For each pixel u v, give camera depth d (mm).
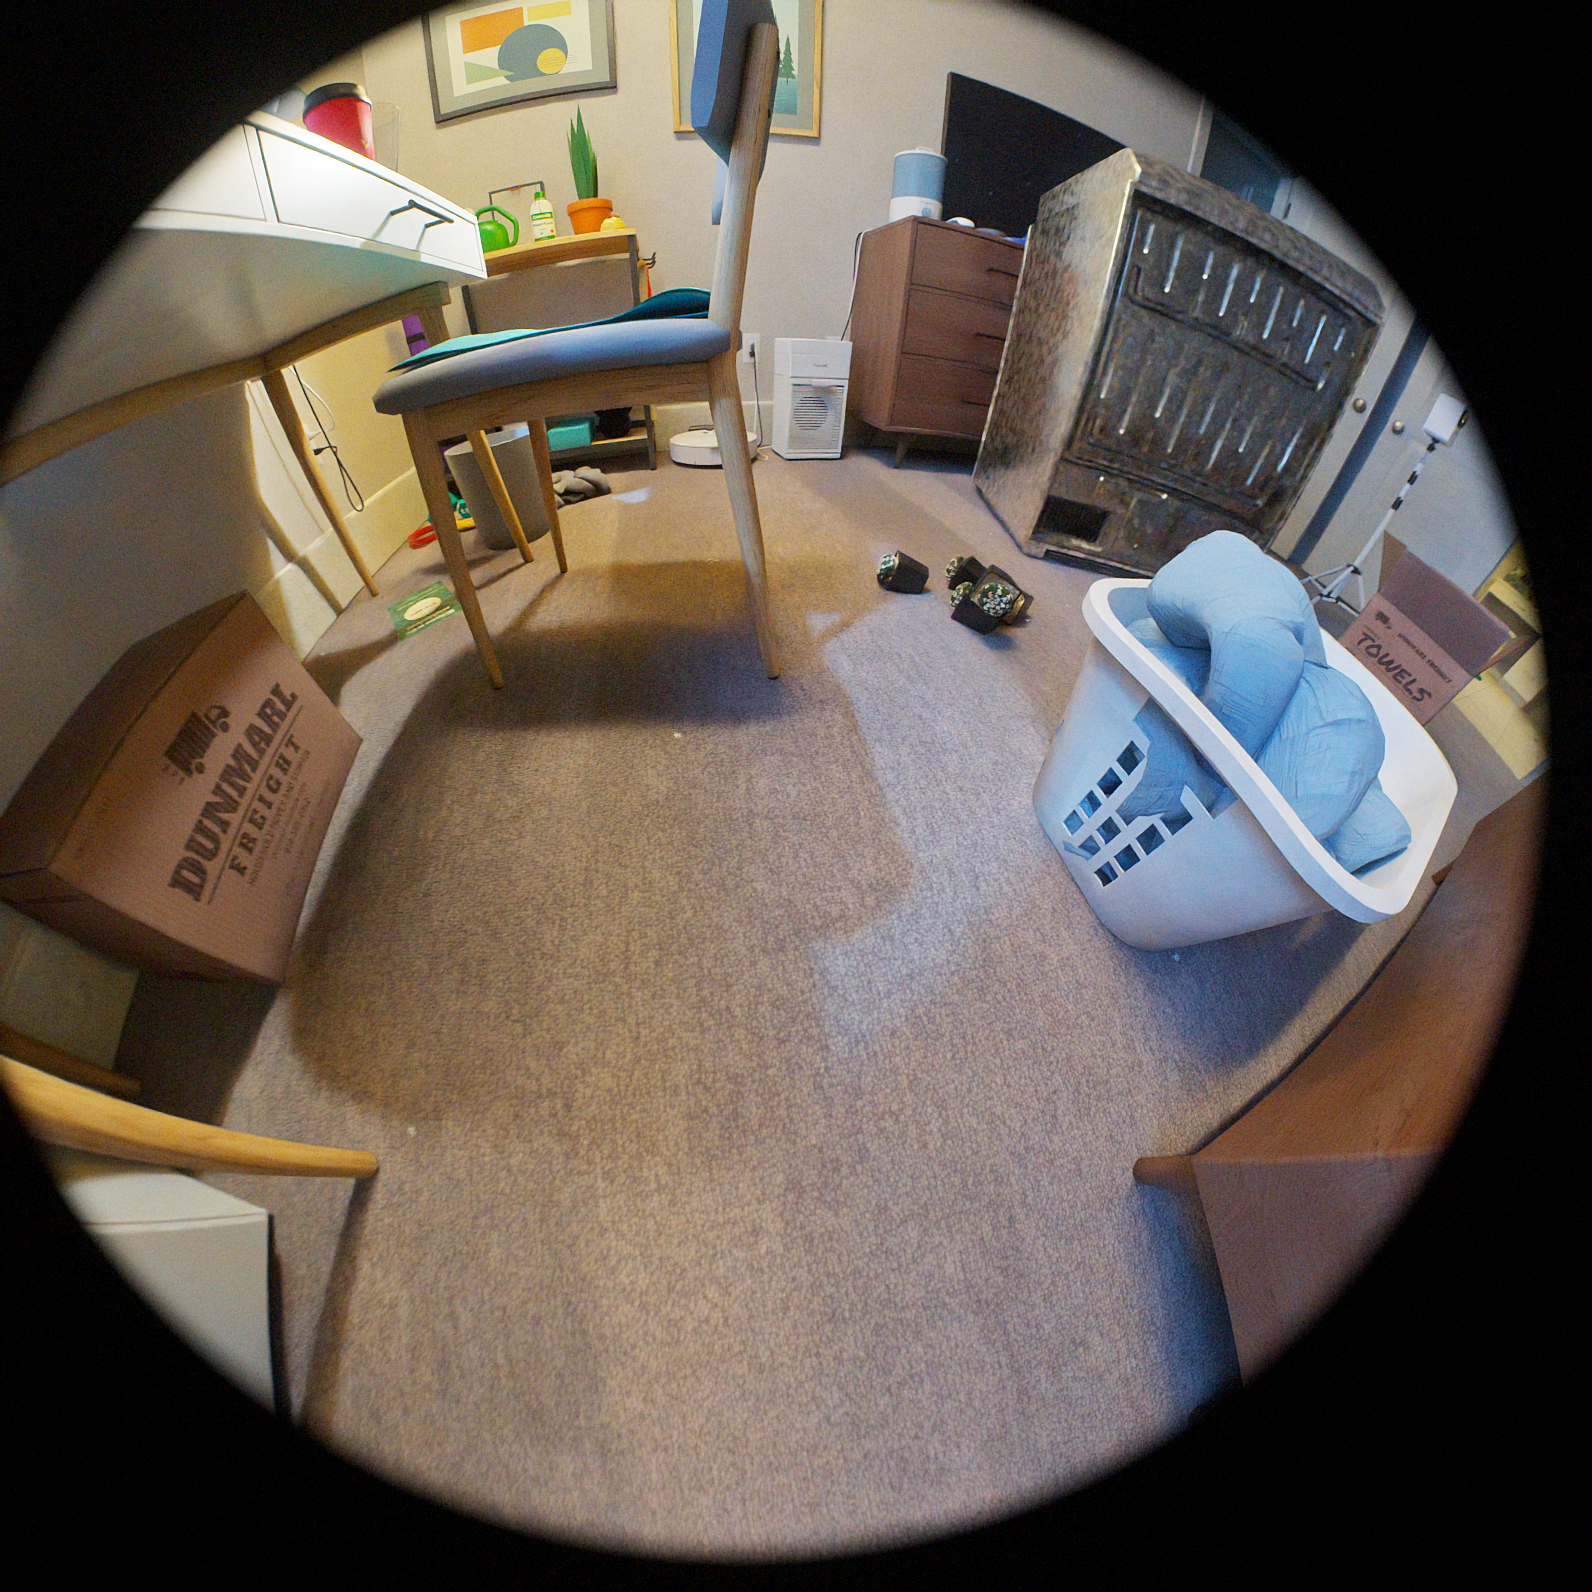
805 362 1206
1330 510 1166
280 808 408
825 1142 296
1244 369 457
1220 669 220
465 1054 335
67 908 159
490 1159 277
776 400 1409
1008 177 724
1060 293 615
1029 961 383
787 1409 149
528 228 859
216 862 300
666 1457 118
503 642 745
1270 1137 125
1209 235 305
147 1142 89
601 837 489
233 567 562
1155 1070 293
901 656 694
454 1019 355
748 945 410
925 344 1067
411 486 1180
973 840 476
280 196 115
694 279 1141
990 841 474
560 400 366
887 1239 240
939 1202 255
